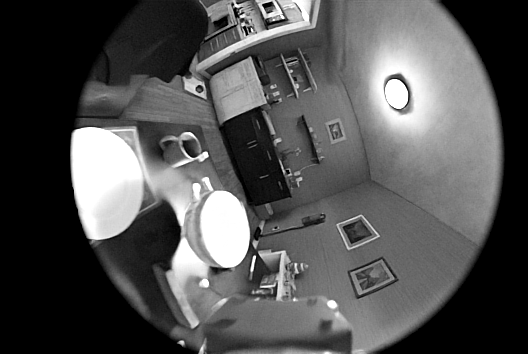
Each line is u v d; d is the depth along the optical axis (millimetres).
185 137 325
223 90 1907
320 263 1118
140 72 186
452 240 503
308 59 1998
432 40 409
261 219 2342
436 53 441
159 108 888
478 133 329
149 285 104
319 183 2485
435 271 415
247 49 1690
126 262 89
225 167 1895
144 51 152
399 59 830
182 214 292
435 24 303
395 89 1016
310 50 2138
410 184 1263
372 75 1352
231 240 310
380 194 1835
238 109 1943
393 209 1383
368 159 2325
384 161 1789
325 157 2414
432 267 462
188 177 369
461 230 470
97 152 95
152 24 114
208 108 1834
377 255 913
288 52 2129
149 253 148
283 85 2267
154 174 243
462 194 511
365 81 1557
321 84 2233
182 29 184
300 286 906
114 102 196
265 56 2050
